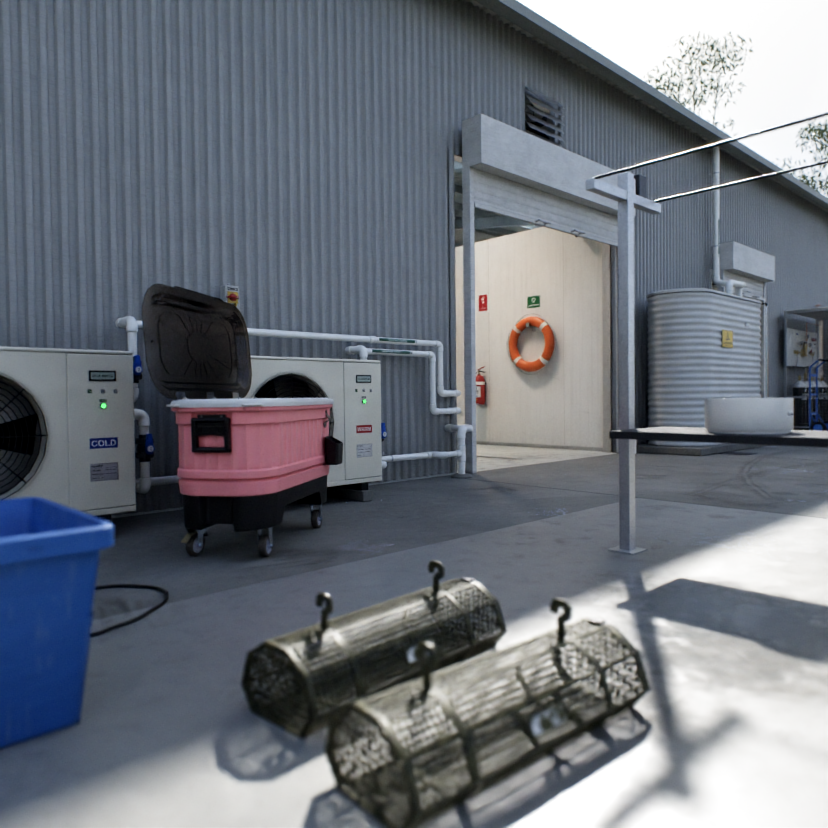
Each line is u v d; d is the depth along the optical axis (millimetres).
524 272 8714
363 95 5199
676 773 1200
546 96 6793
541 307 8533
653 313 7678
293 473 3012
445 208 5811
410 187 5526
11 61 3563
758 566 2619
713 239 9280
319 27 4893
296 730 1362
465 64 5971
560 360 8345
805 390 11063
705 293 7421
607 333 7752
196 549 2891
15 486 3070
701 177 9330
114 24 3929
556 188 6426
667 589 2326
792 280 11872
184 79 4198
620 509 2907
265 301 4633
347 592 2335
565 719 1245
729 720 1392
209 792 1159
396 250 5458
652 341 7723
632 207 2872
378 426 4452
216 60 4362
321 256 4923
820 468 5930
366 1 5192
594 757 1256
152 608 2146
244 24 4479
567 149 7065
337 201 5039
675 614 2062
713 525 3439
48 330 3680
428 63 5665
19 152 3598
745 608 2112
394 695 1155
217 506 2805
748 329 8219
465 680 1214
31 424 3110
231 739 1338
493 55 6263
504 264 8950
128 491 3339
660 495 4470
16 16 3583
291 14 4757
